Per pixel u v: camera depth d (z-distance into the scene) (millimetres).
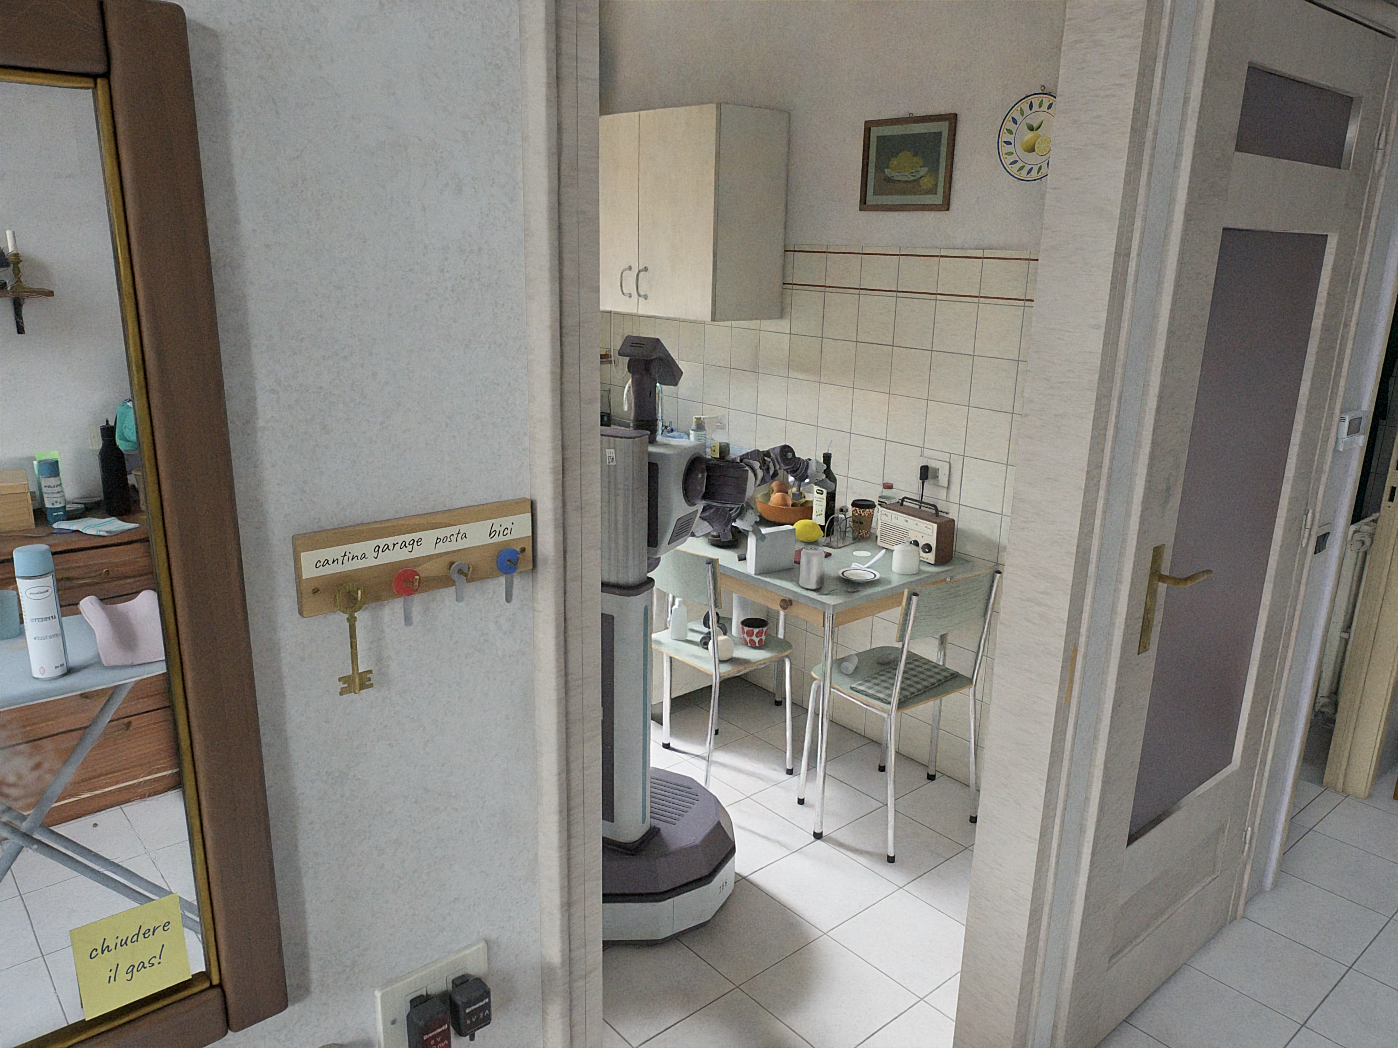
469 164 866
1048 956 2006
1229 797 2473
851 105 3261
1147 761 2137
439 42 826
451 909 1028
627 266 3708
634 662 2376
